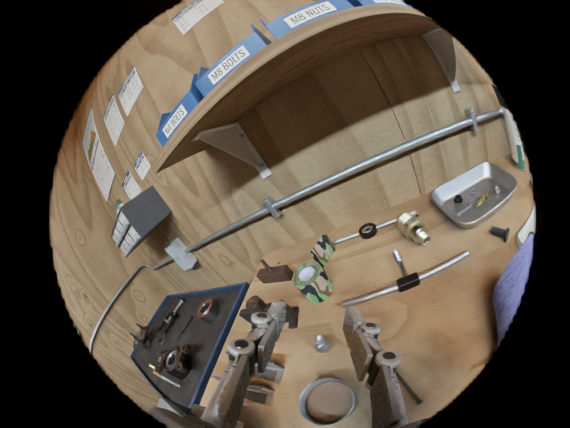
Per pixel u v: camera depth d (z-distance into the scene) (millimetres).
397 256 251
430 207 297
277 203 407
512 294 53
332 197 395
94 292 459
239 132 349
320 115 308
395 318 189
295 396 161
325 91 281
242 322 333
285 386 180
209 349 374
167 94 319
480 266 151
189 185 455
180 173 440
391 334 175
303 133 333
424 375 106
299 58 177
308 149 349
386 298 220
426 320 159
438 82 207
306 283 266
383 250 294
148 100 329
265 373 208
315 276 269
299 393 163
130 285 670
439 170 303
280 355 230
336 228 437
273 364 196
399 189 350
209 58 266
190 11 169
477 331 97
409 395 96
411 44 179
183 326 520
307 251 422
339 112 297
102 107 339
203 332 445
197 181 443
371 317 211
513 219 134
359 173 353
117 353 405
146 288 748
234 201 454
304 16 116
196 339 430
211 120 230
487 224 179
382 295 221
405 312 186
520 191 133
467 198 243
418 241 248
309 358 205
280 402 159
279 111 317
